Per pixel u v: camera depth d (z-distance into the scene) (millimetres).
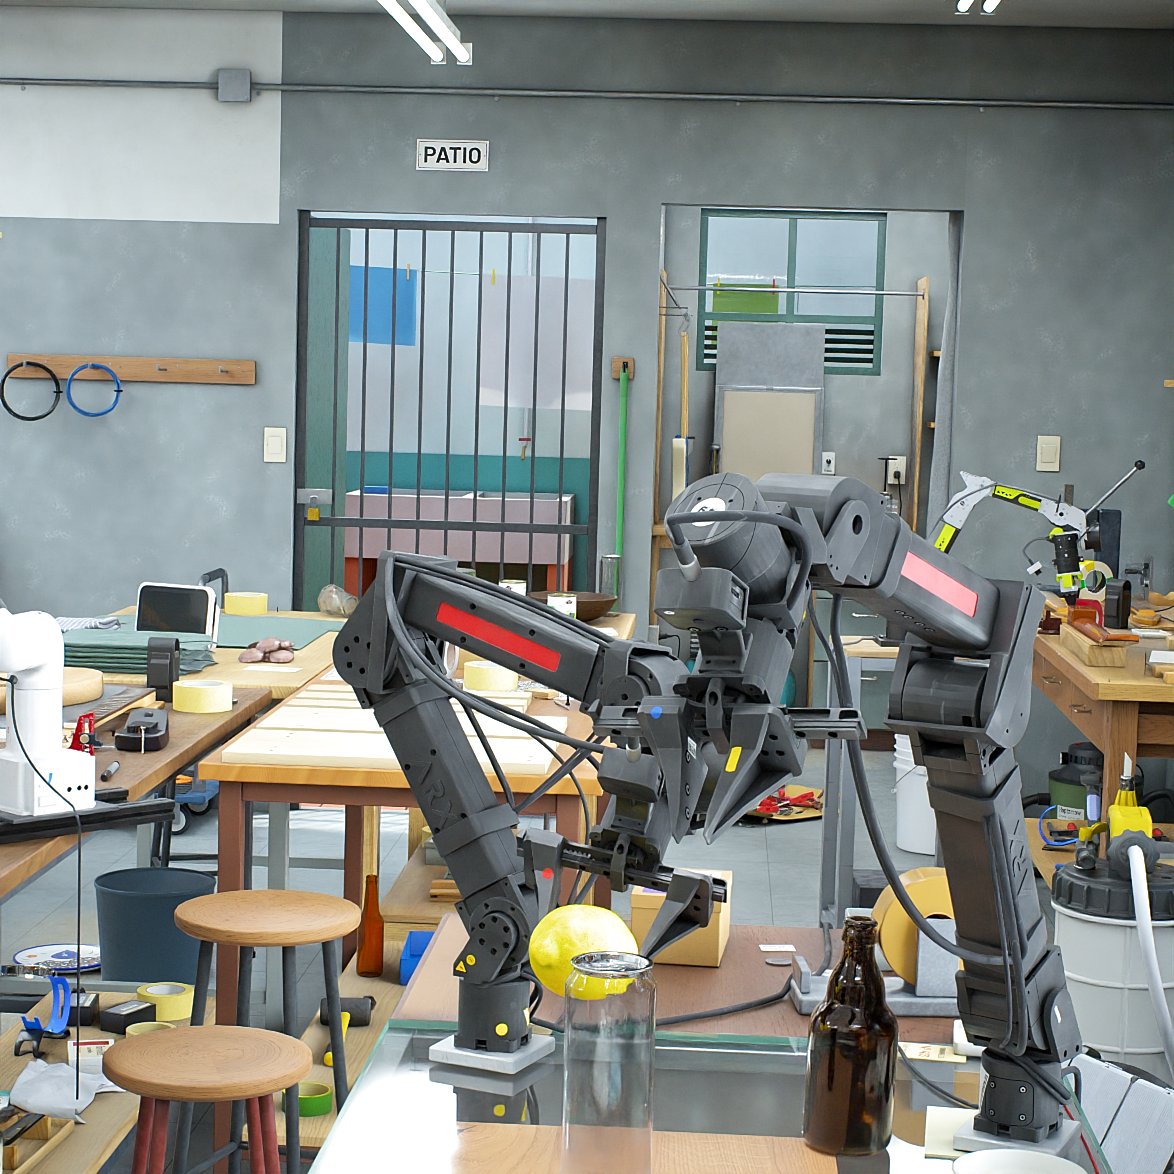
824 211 10144
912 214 10063
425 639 2054
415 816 6749
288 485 7989
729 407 9963
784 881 7212
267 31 7857
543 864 1852
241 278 7936
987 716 1659
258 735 4256
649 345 7873
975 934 1765
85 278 7969
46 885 6871
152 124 7908
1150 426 7795
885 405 10142
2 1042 4651
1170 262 7744
